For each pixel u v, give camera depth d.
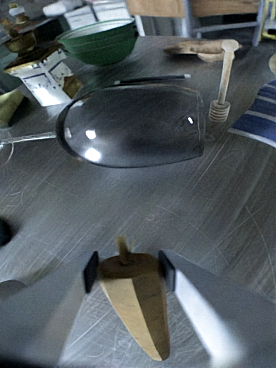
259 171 0.160
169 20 1.352
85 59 0.272
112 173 0.188
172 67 0.266
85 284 0.066
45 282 0.052
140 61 0.295
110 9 1.085
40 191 0.195
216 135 0.187
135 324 0.073
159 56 0.295
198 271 0.064
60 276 0.058
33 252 0.164
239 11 0.507
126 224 0.162
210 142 0.184
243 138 0.179
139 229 0.157
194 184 0.167
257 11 0.516
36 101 0.291
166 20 1.327
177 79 0.246
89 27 0.271
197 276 0.059
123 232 0.159
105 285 0.072
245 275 0.122
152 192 0.171
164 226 0.155
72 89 0.255
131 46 0.265
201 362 0.089
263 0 0.433
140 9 0.596
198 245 0.142
